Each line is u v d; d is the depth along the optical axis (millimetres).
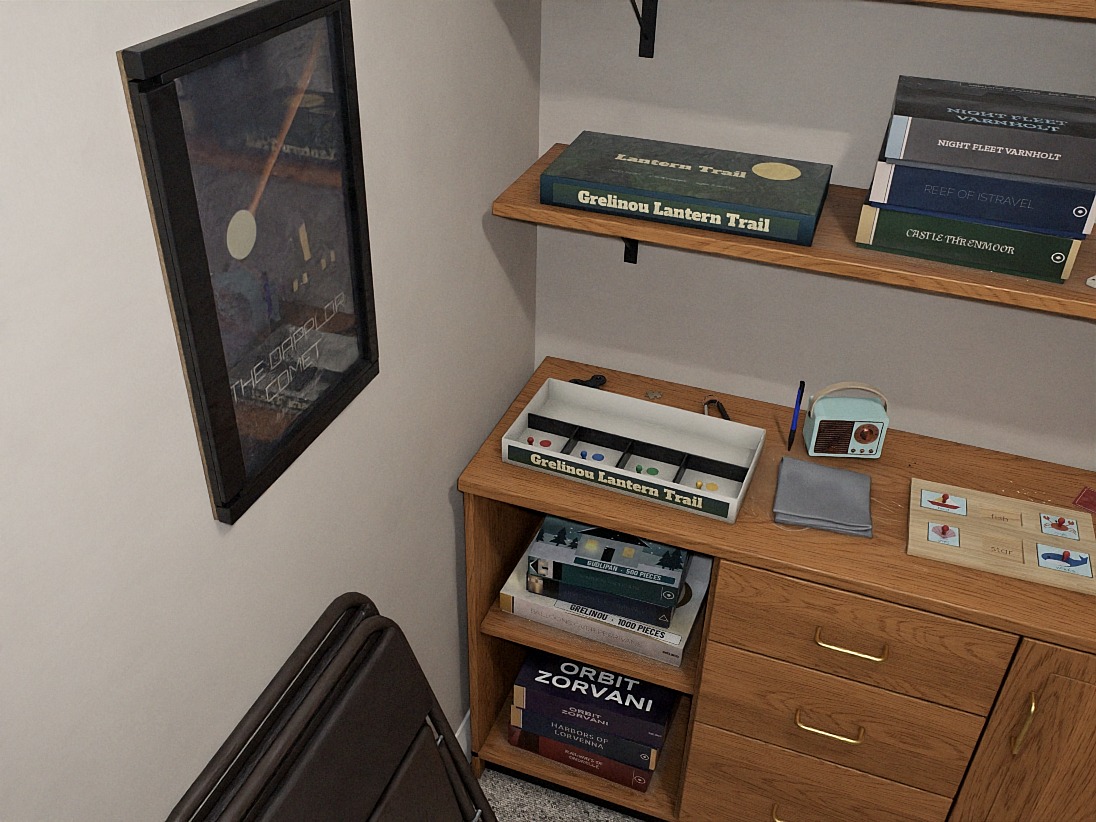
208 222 931
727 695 1687
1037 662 1434
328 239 1140
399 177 1293
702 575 1920
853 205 1544
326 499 1293
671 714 2024
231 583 1121
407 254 1363
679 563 1800
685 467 1660
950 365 1711
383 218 1276
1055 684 1440
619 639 1813
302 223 1082
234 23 884
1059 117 1300
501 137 1591
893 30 1472
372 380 1345
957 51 1458
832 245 1423
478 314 1662
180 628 1047
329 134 1094
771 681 1635
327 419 1199
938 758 1596
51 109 746
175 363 946
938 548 1512
